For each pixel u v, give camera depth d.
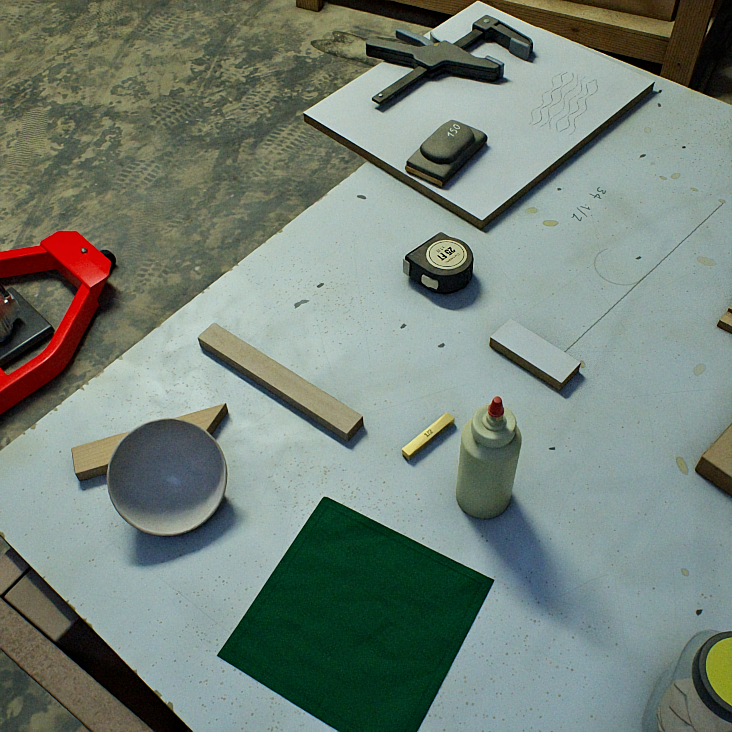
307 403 1.042
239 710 0.847
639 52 2.556
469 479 0.904
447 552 0.938
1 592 0.952
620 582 0.910
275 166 2.468
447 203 1.256
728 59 2.689
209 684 0.863
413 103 1.390
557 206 1.259
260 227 2.318
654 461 0.996
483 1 2.669
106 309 2.162
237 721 0.840
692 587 0.904
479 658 0.868
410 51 1.434
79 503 0.993
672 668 0.854
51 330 2.096
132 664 0.878
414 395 1.066
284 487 0.995
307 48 2.818
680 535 0.939
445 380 1.078
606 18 2.553
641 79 1.404
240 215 2.350
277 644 0.884
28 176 2.485
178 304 2.162
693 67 2.474
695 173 1.290
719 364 1.076
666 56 2.486
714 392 1.051
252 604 0.911
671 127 1.357
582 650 0.868
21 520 0.983
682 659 0.859
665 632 0.876
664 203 1.254
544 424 1.033
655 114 1.378
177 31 2.910
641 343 1.101
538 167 1.284
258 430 1.044
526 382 1.071
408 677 0.858
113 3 3.034
